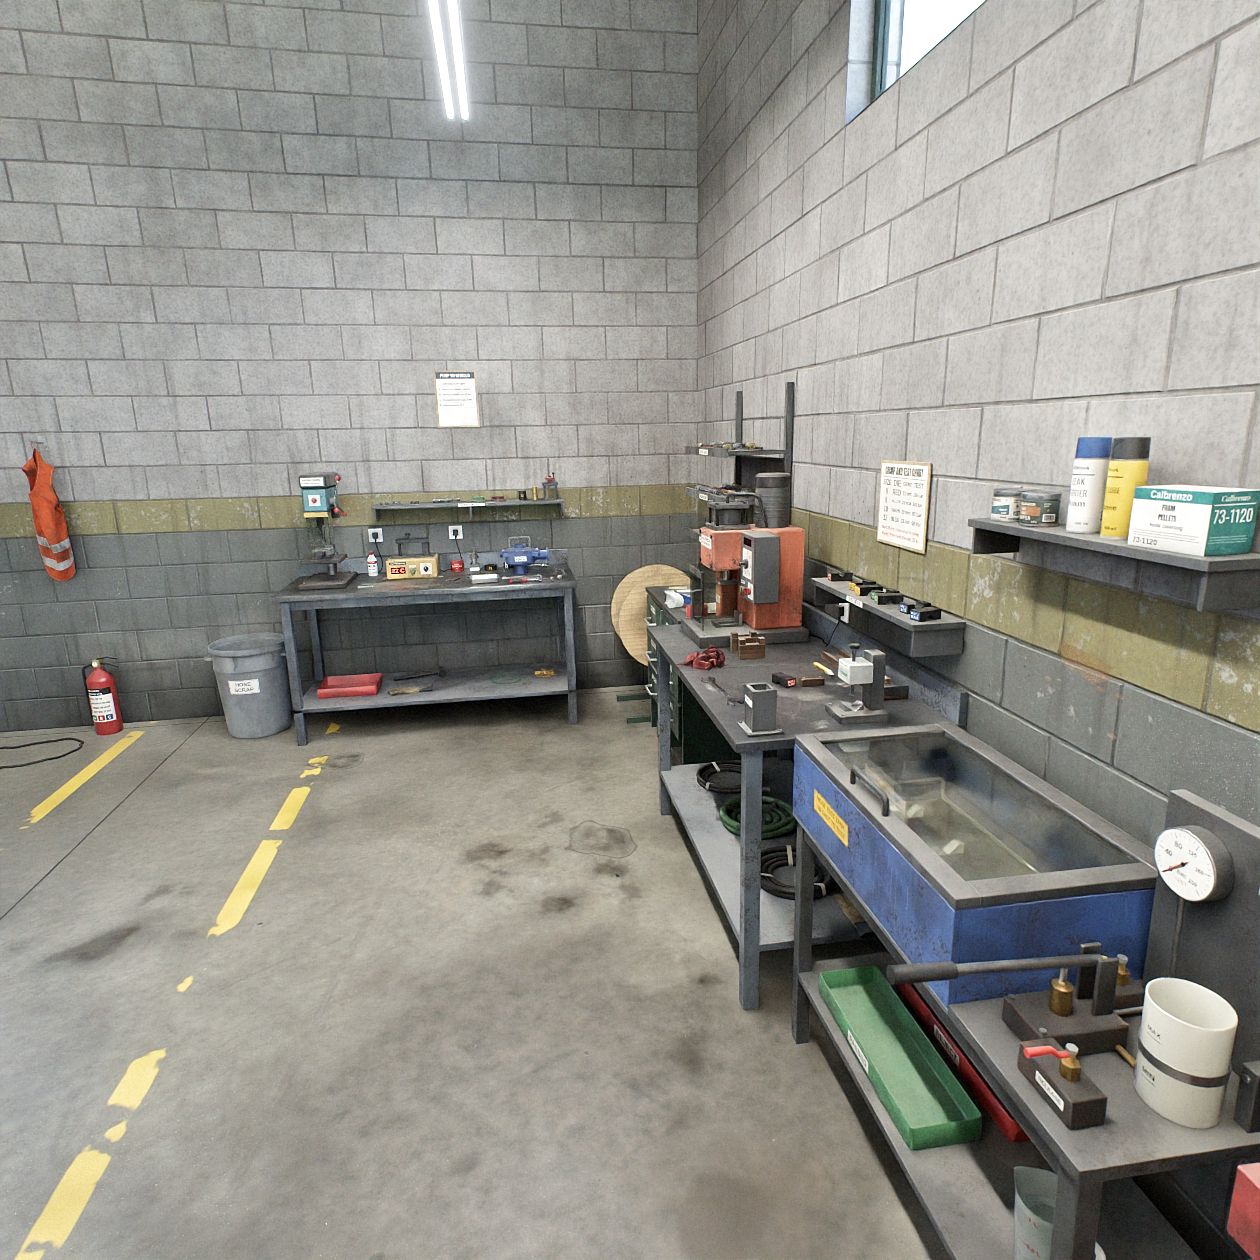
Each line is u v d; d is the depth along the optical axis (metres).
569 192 4.775
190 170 4.440
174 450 4.747
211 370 4.682
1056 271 1.851
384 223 4.651
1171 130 1.533
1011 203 1.994
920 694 2.504
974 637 2.250
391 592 4.461
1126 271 1.652
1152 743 1.653
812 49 3.121
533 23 4.548
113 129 4.342
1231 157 1.417
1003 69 2.006
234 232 4.540
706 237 4.757
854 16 2.797
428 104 4.551
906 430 2.558
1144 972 1.452
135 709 5.057
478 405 4.969
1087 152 1.742
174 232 4.493
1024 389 1.981
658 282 4.977
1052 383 1.881
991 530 1.911
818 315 3.193
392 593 4.463
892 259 2.587
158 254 4.505
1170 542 1.434
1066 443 1.847
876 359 2.731
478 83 4.568
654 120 4.762
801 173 3.286
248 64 4.372
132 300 4.537
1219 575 1.354
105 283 4.498
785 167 3.458
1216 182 1.447
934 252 2.343
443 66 3.236
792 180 3.385
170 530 4.845
